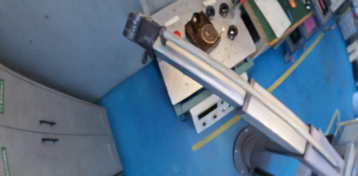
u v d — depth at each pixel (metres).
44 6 0.455
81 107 1.137
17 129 0.349
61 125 0.787
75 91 1.248
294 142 0.321
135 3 0.911
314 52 1.592
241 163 1.405
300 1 0.836
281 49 1.641
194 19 0.759
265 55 1.642
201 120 0.994
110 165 1.278
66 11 0.600
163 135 1.566
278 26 0.798
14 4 0.258
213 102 0.943
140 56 1.497
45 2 0.446
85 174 0.862
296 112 1.476
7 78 0.315
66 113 0.890
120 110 1.646
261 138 1.345
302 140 0.317
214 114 1.016
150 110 1.623
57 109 0.789
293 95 1.520
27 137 0.417
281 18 0.808
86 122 1.145
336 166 0.239
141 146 1.558
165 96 1.639
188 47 0.352
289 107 1.499
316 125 1.397
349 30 1.246
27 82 0.510
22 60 0.508
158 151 1.538
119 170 1.408
